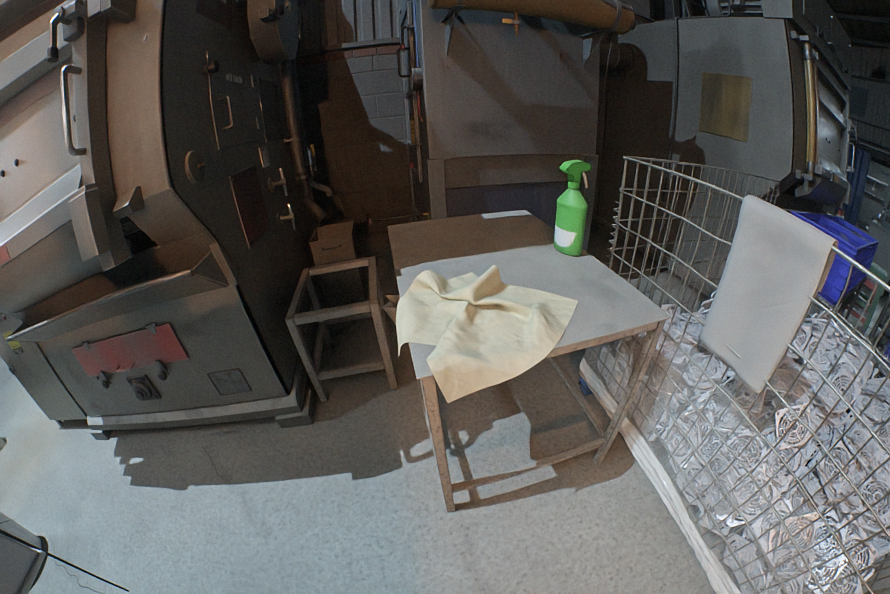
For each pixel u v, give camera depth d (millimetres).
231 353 926
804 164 943
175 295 734
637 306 650
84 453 769
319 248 1624
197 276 652
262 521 782
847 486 310
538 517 826
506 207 1553
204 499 801
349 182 2557
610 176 2379
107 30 229
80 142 292
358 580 667
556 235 880
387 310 1380
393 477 958
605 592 604
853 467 314
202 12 432
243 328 894
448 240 986
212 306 824
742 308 484
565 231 838
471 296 651
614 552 700
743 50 894
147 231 561
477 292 663
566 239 847
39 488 482
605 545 723
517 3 823
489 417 1157
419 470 980
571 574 667
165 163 460
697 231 1678
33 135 227
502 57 1132
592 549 720
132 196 431
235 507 804
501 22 1037
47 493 490
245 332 903
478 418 1156
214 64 534
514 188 1508
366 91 2182
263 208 1063
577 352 1429
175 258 691
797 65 678
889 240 1383
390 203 2760
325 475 952
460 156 1343
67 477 616
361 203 2688
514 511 849
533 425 1115
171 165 482
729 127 1219
